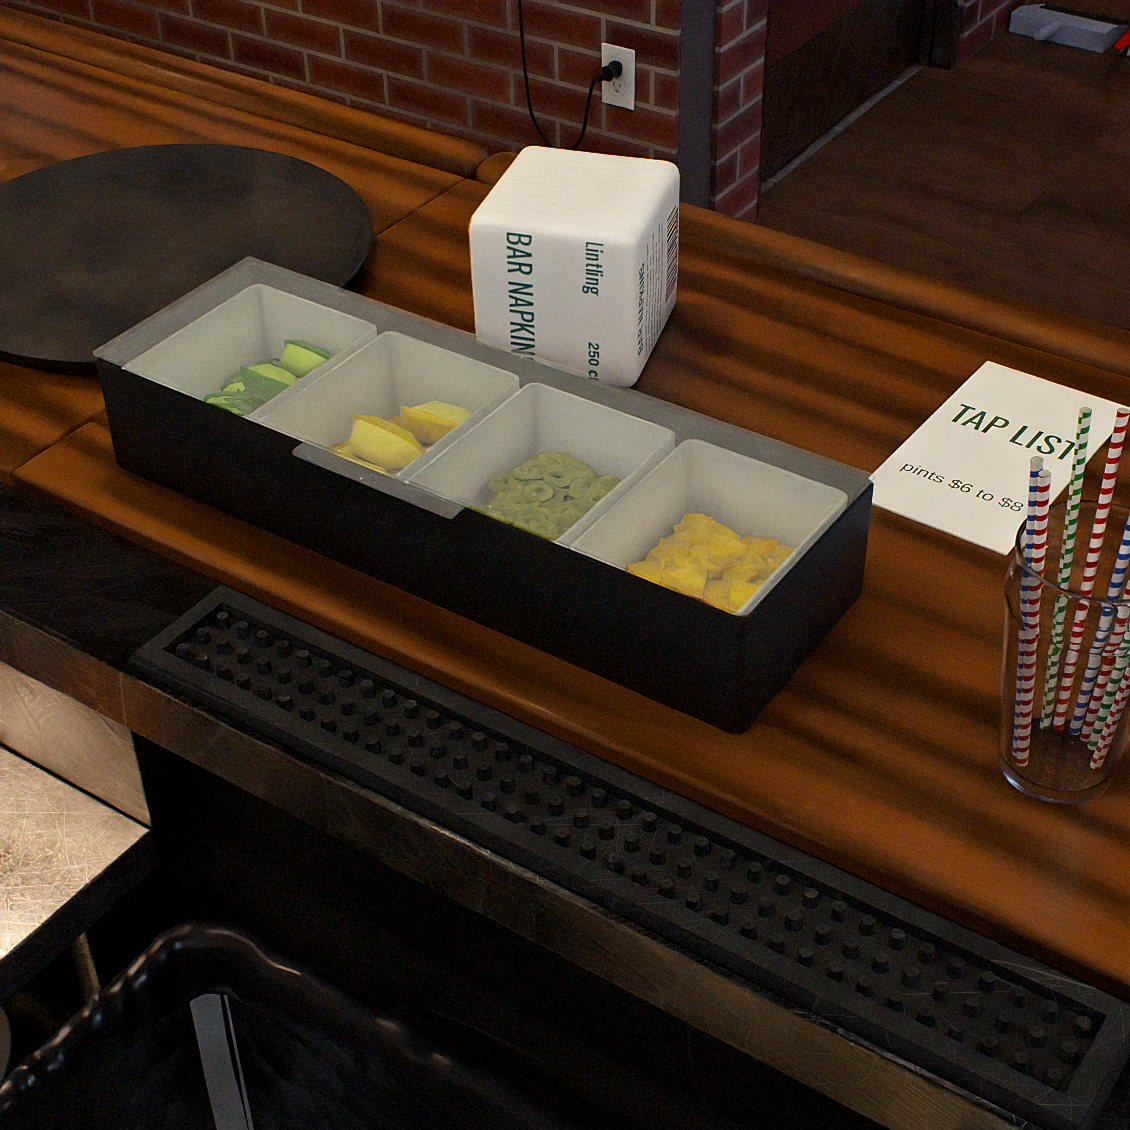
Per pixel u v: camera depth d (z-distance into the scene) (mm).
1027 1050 860
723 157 3471
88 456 1243
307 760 1007
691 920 915
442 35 3500
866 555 1142
